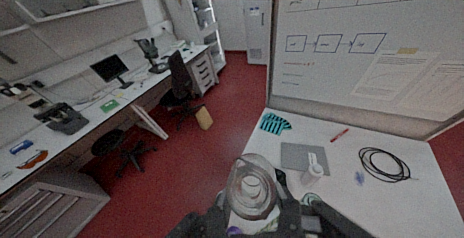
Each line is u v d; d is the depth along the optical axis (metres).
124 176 1.609
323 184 0.567
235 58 3.409
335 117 0.765
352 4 0.425
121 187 1.518
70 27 1.343
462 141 1.237
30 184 0.967
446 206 0.460
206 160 1.564
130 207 1.351
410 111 0.559
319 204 0.093
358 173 0.572
